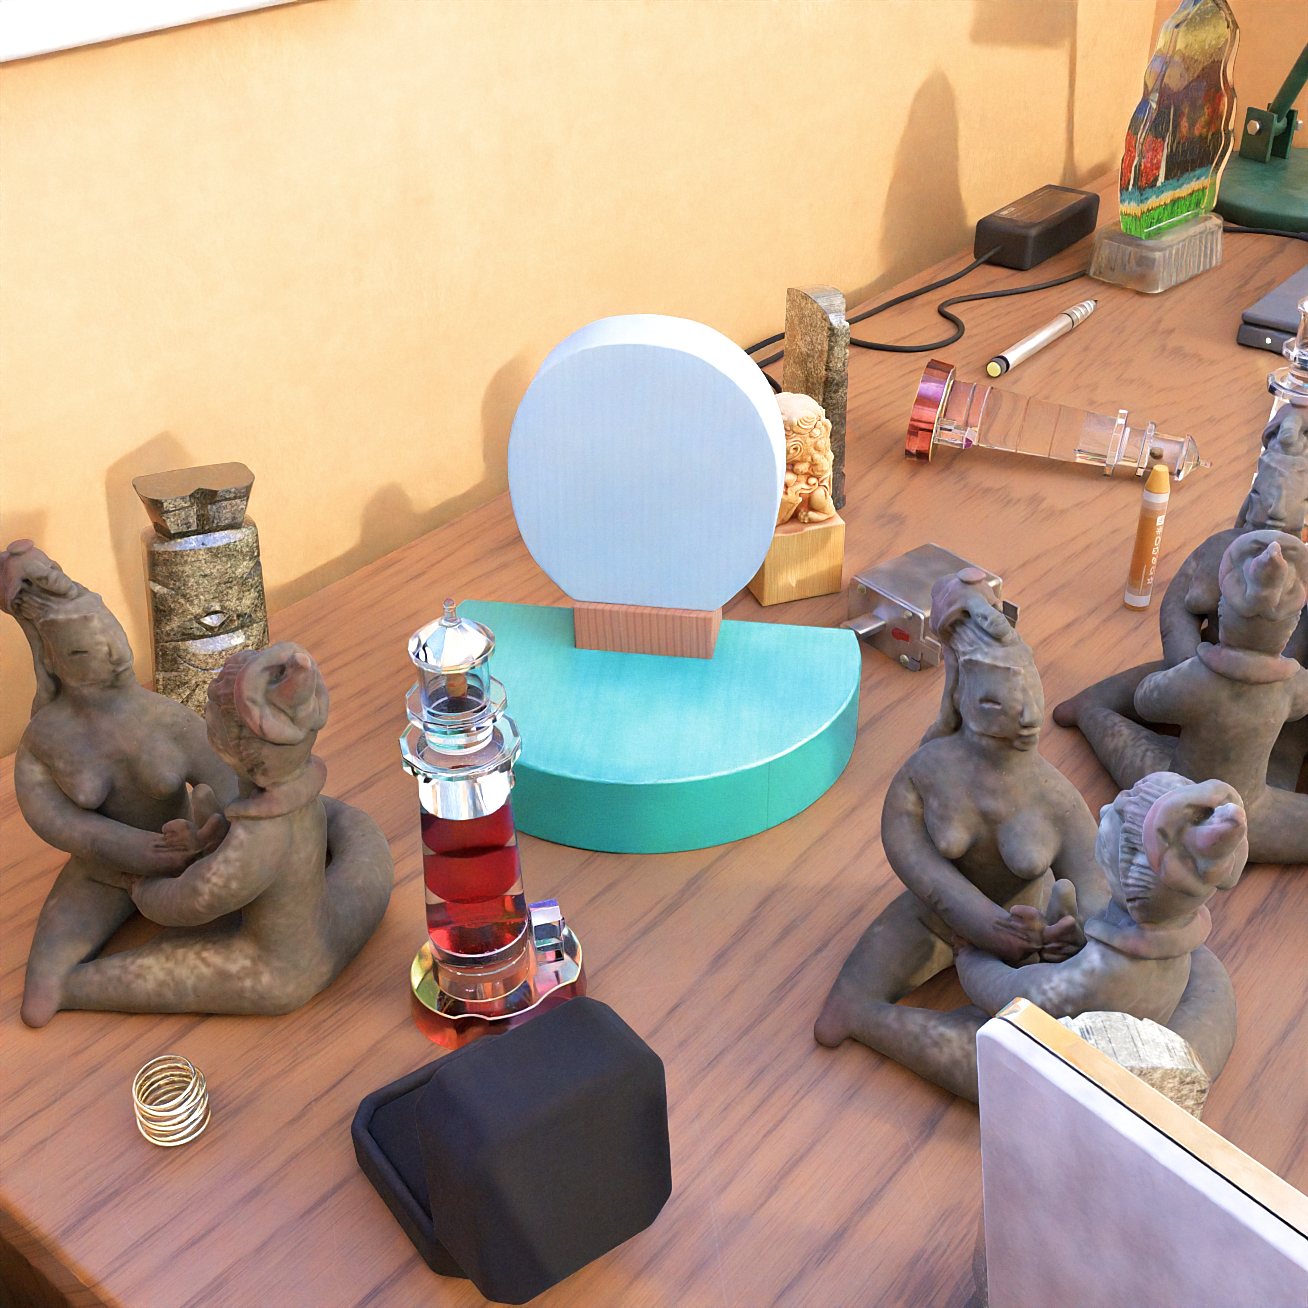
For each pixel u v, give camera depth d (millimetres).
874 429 887
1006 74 1199
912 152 1129
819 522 717
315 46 696
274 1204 455
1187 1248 267
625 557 614
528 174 829
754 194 995
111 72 624
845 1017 499
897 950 507
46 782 516
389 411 808
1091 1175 281
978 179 1221
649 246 929
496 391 867
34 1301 550
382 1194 448
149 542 598
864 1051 501
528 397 584
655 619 623
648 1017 514
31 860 583
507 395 875
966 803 484
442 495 861
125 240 655
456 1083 387
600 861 579
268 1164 467
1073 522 793
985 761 481
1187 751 555
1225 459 851
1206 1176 256
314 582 807
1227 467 843
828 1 987
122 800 523
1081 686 671
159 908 489
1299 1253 244
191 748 521
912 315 1032
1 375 631
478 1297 429
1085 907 471
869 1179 460
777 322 1066
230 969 500
